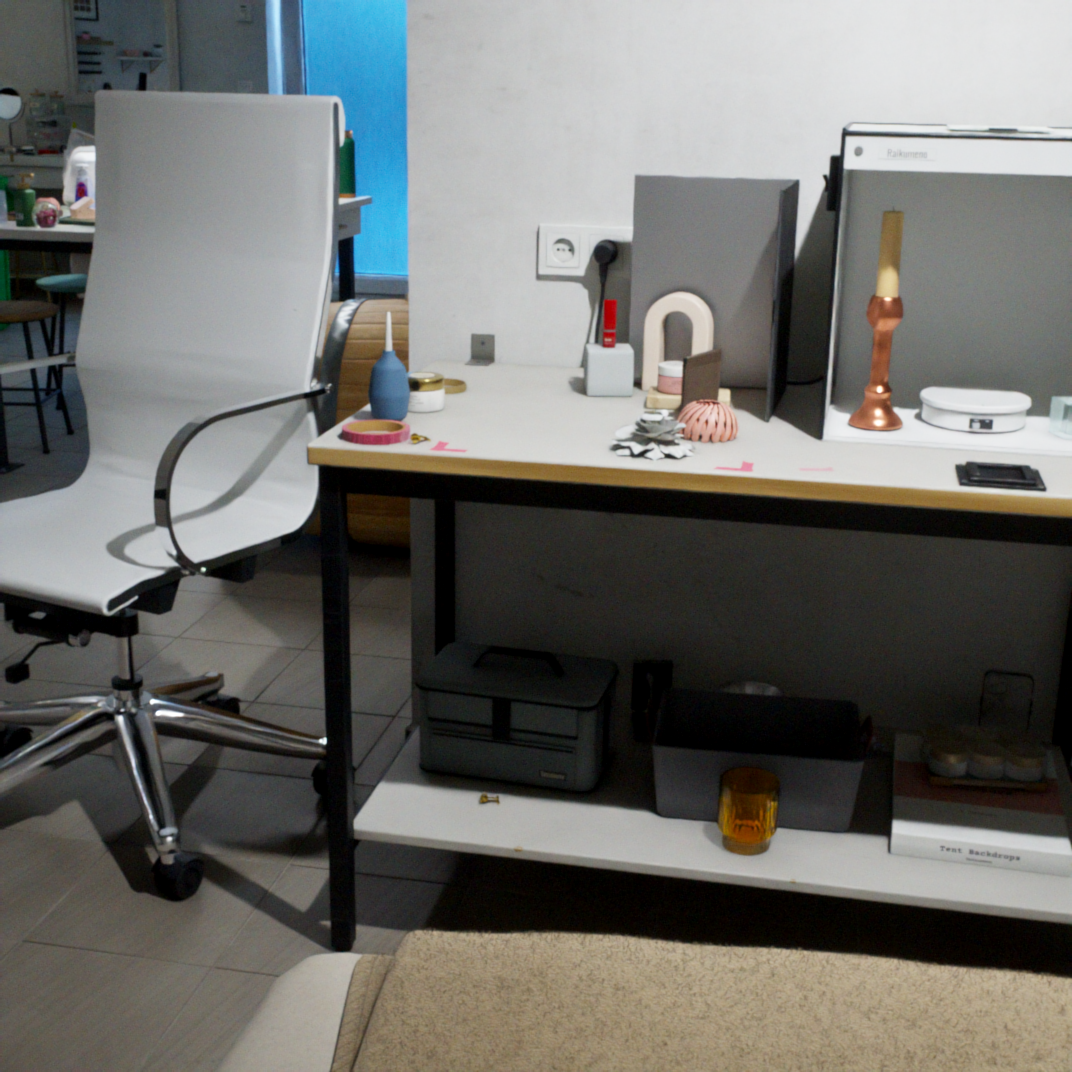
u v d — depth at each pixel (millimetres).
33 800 2620
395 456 1928
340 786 2102
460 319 2526
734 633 2585
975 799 2195
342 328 3777
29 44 8119
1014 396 2108
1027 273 2254
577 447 1958
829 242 2368
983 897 1999
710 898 2346
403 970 756
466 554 2645
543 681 2274
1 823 2539
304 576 3802
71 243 4475
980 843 2070
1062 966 2181
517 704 2237
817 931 2260
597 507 1913
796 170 2347
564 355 2507
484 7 2373
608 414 2151
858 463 1902
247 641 3364
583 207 2431
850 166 1908
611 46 2351
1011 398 2095
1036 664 2492
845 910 2318
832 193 1941
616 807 2227
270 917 2271
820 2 2271
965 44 2246
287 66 7979
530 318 2501
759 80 2320
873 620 2528
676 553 2565
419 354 2558
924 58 2263
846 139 1900
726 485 1850
